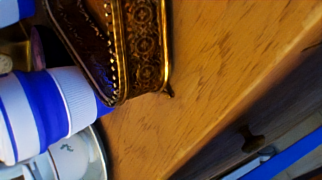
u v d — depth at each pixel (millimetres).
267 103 394
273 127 715
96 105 363
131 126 373
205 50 245
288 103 503
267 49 202
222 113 250
